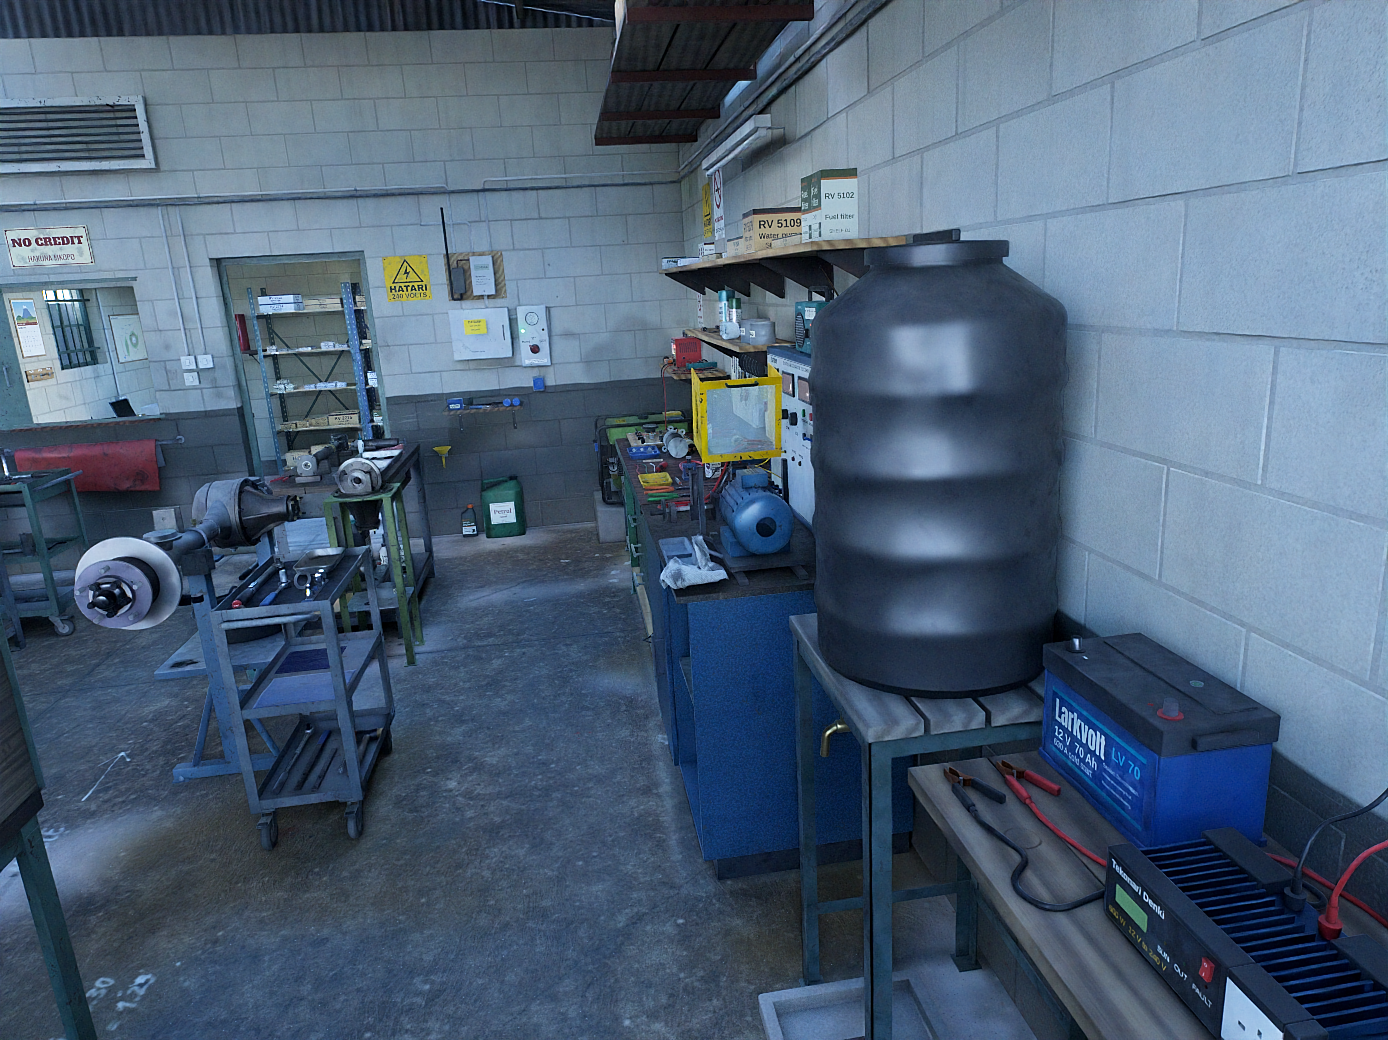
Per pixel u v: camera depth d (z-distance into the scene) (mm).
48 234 5826
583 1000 2250
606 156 6234
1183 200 1329
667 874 2711
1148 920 1037
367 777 3057
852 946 2378
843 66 2747
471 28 6014
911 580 1545
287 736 3717
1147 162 1399
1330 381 1101
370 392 9386
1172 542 1424
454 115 6029
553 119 6127
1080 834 1295
